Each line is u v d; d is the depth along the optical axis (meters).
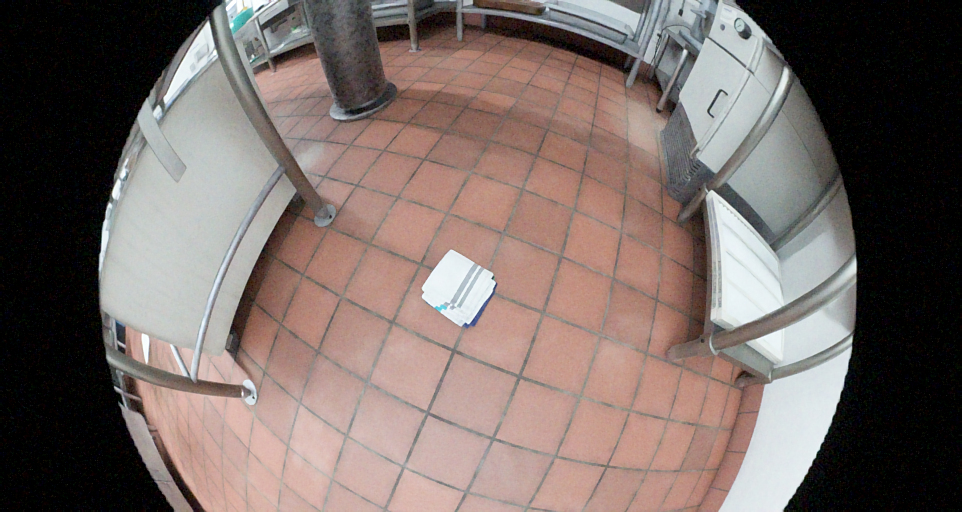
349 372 0.595
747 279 0.445
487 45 1.151
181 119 0.136
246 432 0.498
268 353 0.593
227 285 0.487
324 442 0.528
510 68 1.034
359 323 0.635
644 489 0.484
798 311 0.160
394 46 1.179
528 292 0.669
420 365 0.608
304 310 0.639
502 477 0.523
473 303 0.641
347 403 0.569
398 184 0.768
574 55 1.171
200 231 0.342
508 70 1.024
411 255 0.694
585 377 0.604
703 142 0.521
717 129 0.438
